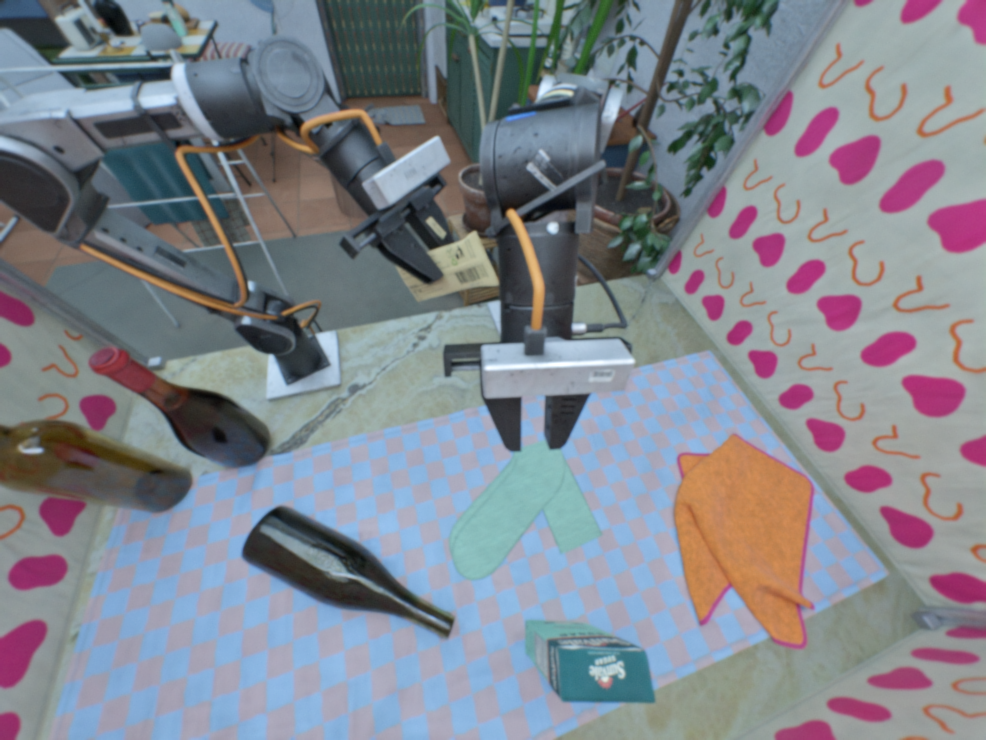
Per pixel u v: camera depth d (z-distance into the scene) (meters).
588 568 0.496
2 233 1.881
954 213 0.395
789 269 0.580
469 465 0.571
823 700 0.410
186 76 0.275
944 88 0.382
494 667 0.429
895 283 0.457
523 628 0.453
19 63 1.437
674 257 0.813
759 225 0.611
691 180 0.915
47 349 0.471
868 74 0.438
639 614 0.468
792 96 0.523
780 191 0.567
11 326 0.432
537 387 0.197
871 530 0.542
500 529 0.515
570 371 0.191
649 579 0.493
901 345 0.464
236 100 0.287
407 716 0.399
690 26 1.156
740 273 0.665
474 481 0.556
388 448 0.578
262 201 2.219
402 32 2.912
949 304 0.414
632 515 0.541
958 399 0.423
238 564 0.473
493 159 0.201
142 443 0.559
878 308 0.479
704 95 0.793
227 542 0.487
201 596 0.451
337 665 0.421
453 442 0.591
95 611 0.435
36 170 0.274
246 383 0.632
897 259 0.450
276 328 0.507
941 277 0.416
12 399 0.417
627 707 0.415
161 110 0.283
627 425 0.629
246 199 2.222
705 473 0.568
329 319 1.694
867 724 0.354
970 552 0.439
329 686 0.410
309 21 2.581
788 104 0.530
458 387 0.654
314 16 2.566
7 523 0.385
